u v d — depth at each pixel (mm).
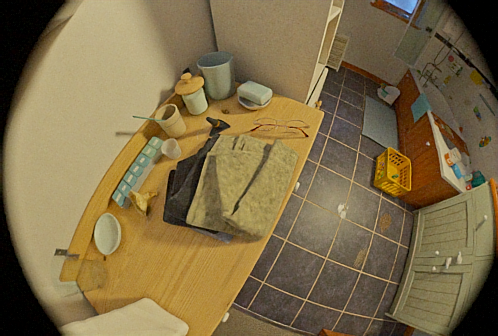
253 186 261
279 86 438
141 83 272
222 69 332
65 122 148
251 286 903
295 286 895
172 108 341
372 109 1579
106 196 282
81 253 220
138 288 221
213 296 227
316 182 1213
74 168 193
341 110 1559
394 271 858
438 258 549
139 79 262
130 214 289
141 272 237
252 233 236
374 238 999
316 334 714
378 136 1400
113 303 193
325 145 1360
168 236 273
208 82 363
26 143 82
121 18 142
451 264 418
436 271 509
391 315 634
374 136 1389
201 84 328
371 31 1315
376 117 1522
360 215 1087
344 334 673
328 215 1101
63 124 145
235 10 269
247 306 839
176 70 342
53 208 153
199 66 323
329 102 1609
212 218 230
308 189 1192
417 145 1041
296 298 856
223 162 268
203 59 354
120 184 292
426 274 583
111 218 274
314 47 285
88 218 239
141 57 235
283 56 344
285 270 947
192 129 382
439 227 668
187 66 367
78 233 212
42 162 120
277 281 916
